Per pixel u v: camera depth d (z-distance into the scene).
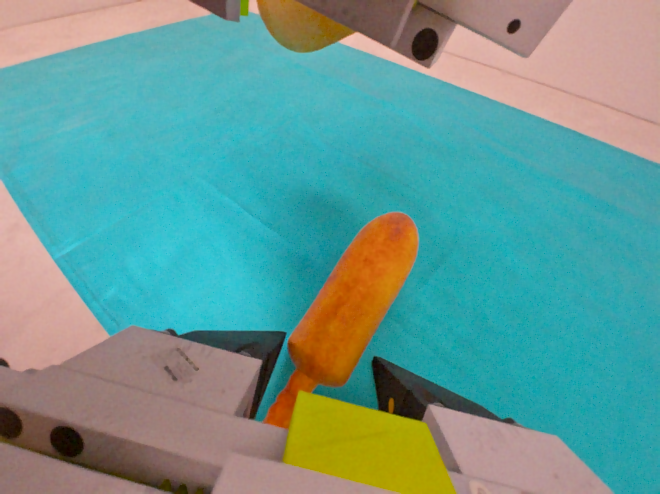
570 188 0.228
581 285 0.171
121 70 0.324
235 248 0.176
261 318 0.149
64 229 0.179
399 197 0.212
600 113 0.316
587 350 0.147
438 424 0.062
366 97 0.307
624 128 0.298
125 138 0.242
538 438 0.066
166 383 0.053
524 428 0.069
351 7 0.053
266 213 0.196
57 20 0.427
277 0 0.112
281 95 0.301
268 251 0.176
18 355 0.133
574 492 0.052
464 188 0.222
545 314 0.158
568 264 0.181
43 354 0.134
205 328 0.145
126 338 0.064
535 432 0.068
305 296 0.158
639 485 0.112
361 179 0.222
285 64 0.352
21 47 0.358
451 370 0.138
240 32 0.418
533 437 0.066
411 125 0.276
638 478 0.114
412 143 0.257
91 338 0.139
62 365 0.050
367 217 0.198
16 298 0.150
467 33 0.375
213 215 0.192
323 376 0.105
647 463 0.117
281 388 0.129
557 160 0.252
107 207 0.192
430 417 0.067
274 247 0.178
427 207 0.206
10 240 0.173
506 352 0.144
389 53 0.394
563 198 0.220
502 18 0.057
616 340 0.151
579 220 0.206
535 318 0.157
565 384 0.136
